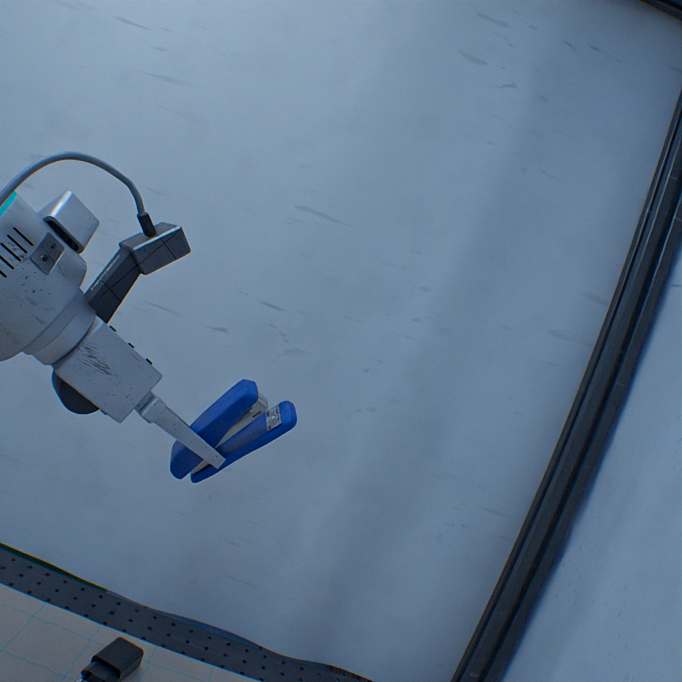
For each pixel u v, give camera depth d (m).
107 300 0.411
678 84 0.700
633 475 0.607
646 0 0.680
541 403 0.715
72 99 0.674
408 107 0.692
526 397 0.715
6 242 0.330
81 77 0.673
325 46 0.688
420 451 0.719
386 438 0.708
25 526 0.704
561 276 0.710
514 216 0.705
